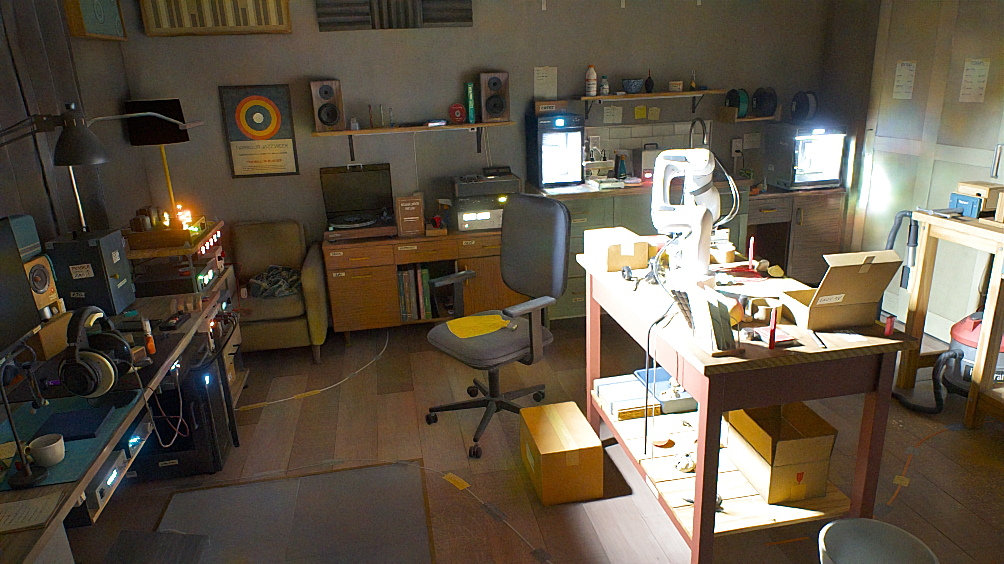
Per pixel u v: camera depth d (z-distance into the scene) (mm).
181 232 2832
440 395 3430
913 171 3926
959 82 3517
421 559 2275
